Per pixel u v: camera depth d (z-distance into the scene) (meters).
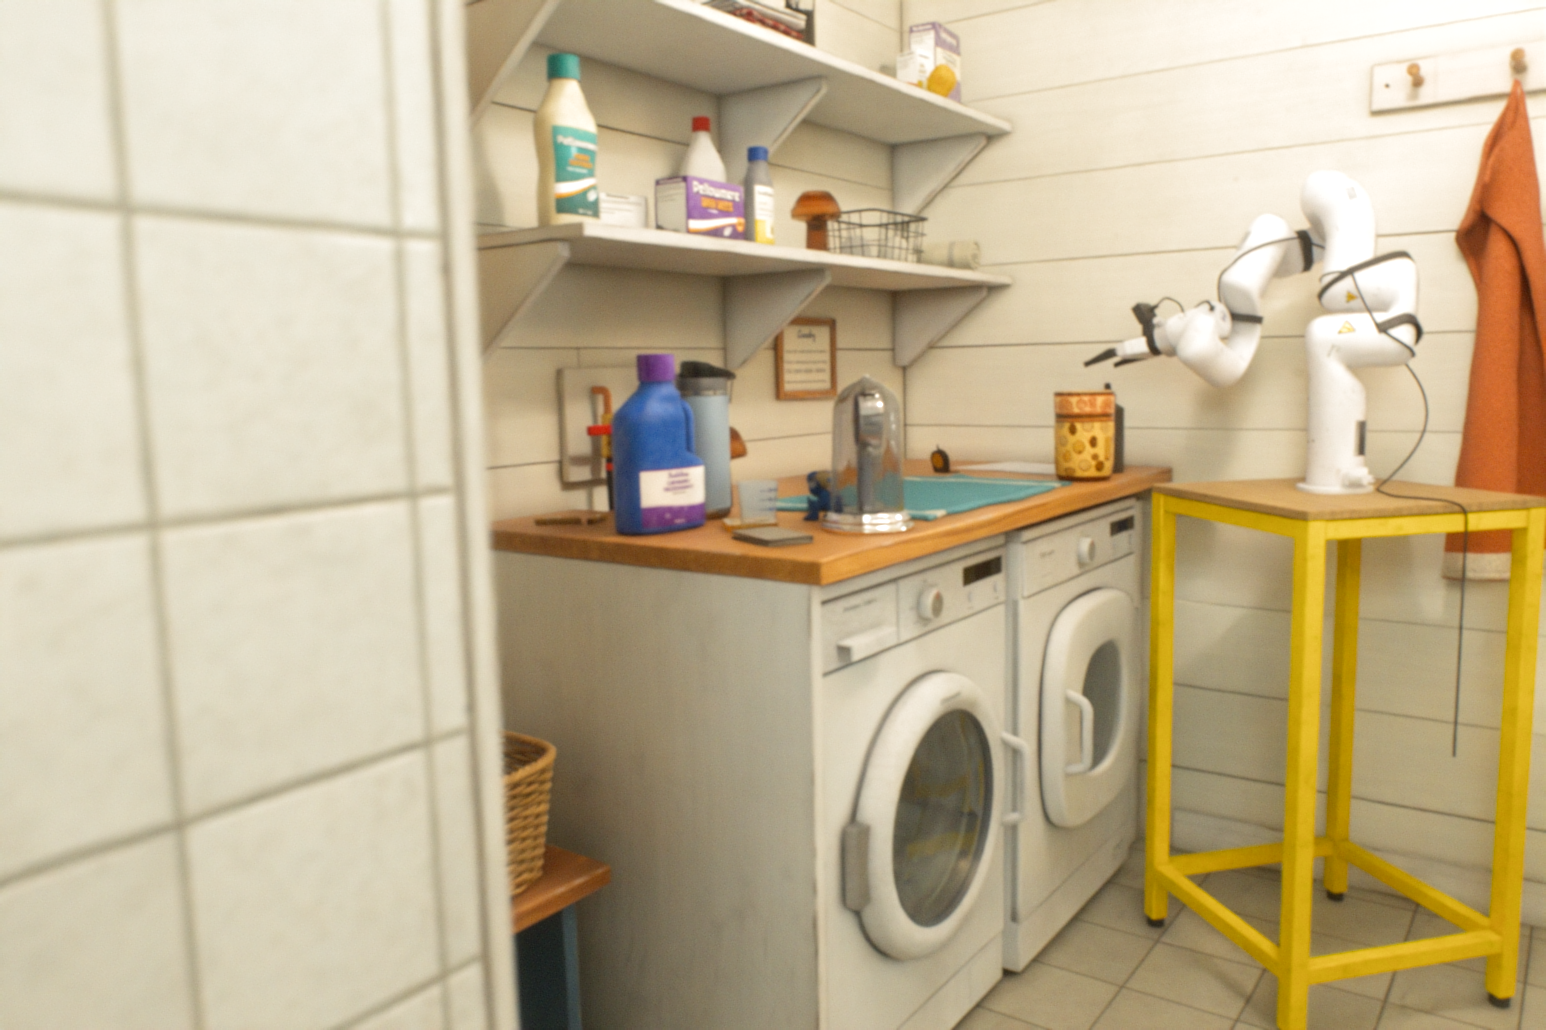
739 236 2.061
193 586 0.410
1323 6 2.325
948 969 1.914
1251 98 2.424
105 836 0.390
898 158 2.865
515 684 1.818
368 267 0.462
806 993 1.538
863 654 1.576
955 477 2.392
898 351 2.927
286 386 0.436
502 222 1.884
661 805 1.658
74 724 0.380
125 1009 0.398
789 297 2.267
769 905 1.559
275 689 0.438
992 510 1.895
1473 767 2.320
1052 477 2.425
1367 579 2.397
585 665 1.719
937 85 2.449
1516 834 1.951
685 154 2.244
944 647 1.838
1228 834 2.612
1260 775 2.571
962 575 1.868
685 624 1.592
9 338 0.358
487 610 0.526
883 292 2.879
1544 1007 1.990
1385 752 2.414
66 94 0.368
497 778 0.536
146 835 0.401
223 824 0.424
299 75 0.433
